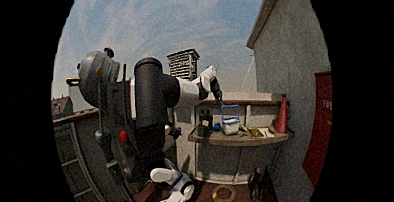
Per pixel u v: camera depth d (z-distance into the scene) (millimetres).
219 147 1042
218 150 1049
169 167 488
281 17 317
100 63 246
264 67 1312
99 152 367
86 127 254
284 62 576
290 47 358
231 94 1080
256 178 640
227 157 1004
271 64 990
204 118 937
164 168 422
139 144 288
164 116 189
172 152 1360
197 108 1121
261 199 426
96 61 213
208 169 1126
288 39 350
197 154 1176
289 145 420
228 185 900
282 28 398
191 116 1090
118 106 237
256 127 768
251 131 691
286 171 318
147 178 340
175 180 459
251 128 768
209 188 964
